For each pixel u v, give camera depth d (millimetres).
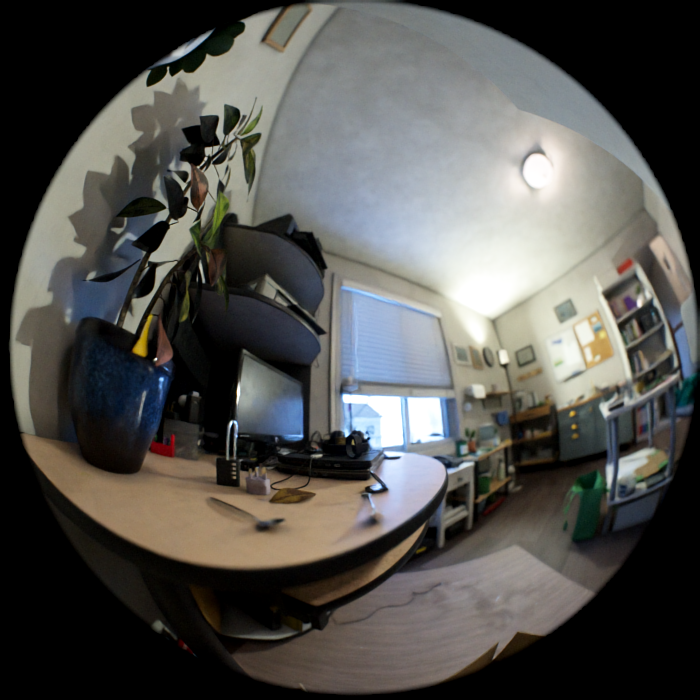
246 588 56
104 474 74
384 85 457
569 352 1628
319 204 1326
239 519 152
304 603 96
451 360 1961
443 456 1242
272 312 691
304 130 754
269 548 108
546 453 1445
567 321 1684
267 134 709
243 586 56
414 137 802
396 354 1685
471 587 328
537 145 508
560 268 1623
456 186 1110
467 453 1328
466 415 1782
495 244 1575
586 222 863
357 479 424
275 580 72
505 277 1995
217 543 90
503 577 296
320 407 1235
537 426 1902
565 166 510
